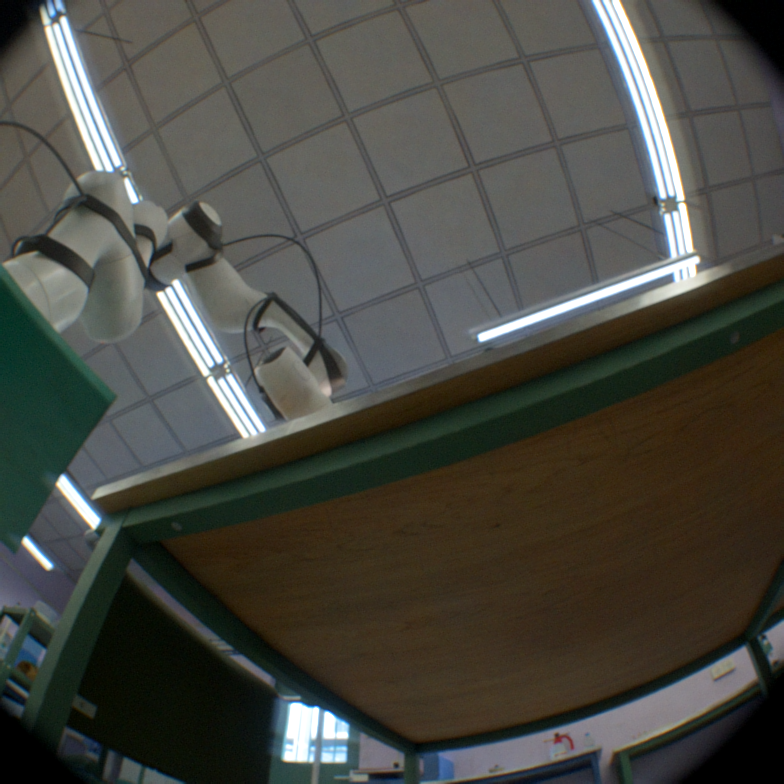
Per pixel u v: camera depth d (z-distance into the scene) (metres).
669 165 1.749
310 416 0.493
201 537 0.574
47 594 4.434
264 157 2.580
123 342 3.223
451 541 0.560
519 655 0.742
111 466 3.878
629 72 1.542
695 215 2.616
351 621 0.665
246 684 0.728
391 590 0.617
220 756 0.550
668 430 0.474
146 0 1.924
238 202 2.725
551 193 2.652
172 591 0.587
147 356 3.281
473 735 1.041
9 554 4.087
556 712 0.979
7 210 2.613
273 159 2.591
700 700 1.685
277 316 0.904
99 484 4.016
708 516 0.558
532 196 2.671
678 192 1.798
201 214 0.799
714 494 0.534
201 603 0.609
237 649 0.671
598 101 2.307
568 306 1.821
